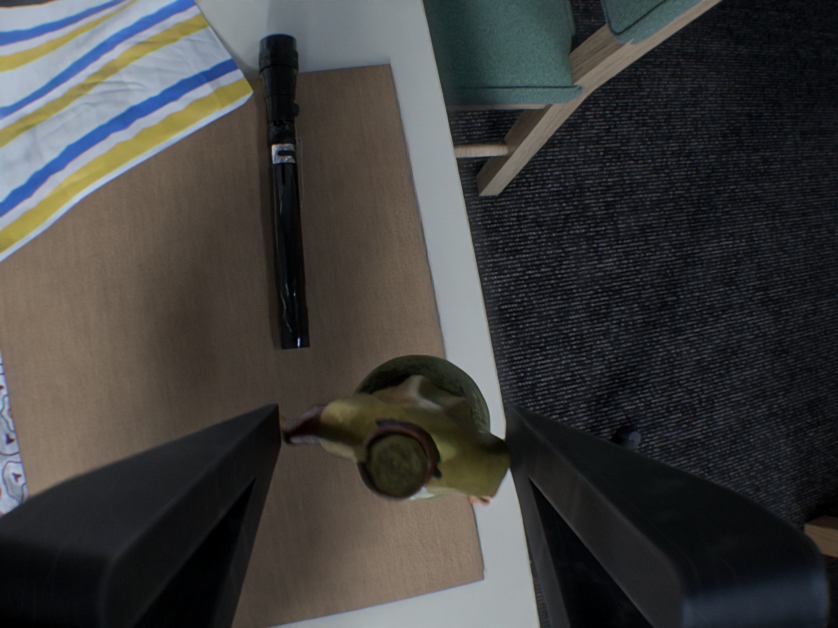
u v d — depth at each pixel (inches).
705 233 51.43
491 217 47.81
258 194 15.04
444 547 15.14
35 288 13.81
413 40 16.33
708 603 2.70
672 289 50.29
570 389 47.82
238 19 15.48
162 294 14.41
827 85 56.43
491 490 5.10
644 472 3.96
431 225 15.96
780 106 54.67
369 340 15.24
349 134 15.59
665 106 51.86
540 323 47.81
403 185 15.73
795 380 52.13
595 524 3.74
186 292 14.52
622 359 48.87
